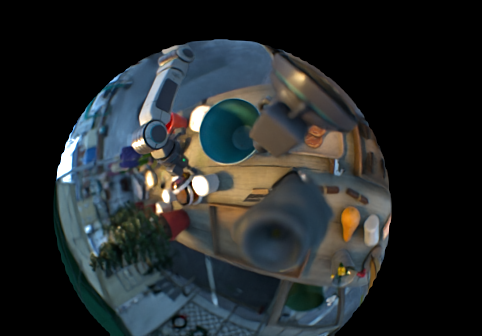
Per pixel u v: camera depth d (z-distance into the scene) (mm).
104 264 270
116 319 1122
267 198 61
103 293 1638
